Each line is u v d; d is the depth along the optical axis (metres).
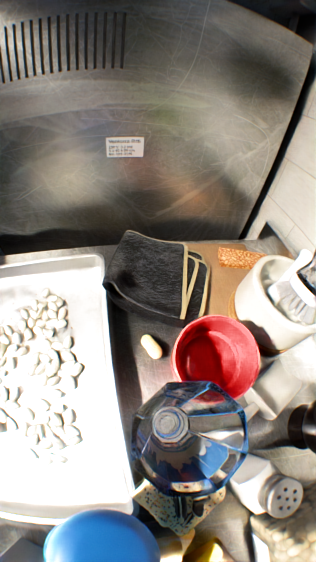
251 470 0.128
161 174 0.316
